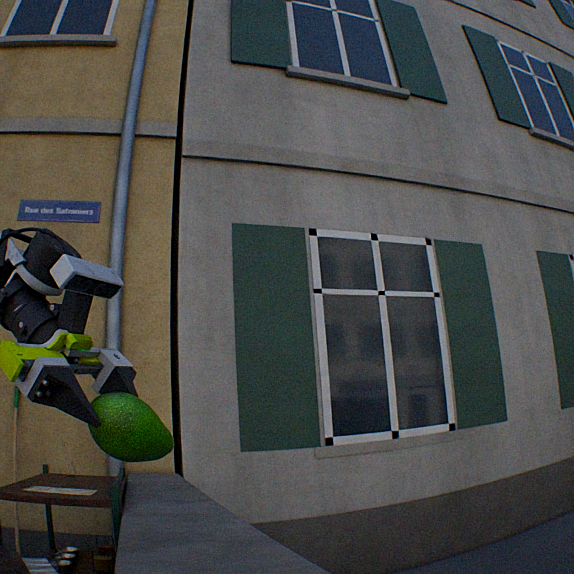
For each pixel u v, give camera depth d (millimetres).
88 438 2512
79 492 1230
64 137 3041
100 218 2944
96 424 401
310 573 564
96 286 472
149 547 726
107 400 415
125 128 3085
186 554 687
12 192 2808
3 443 2334
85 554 1691
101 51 3353
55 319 469
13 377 373
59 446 2442
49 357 404
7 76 3046
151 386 2722
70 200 2918
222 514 1119
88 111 3157
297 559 646
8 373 375
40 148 2963
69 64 3234
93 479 1699
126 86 3312
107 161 3083
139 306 2850
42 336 450
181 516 1082
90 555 1686
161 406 2702
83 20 3403
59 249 474
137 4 3616
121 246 2834
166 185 3151
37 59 3167
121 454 411
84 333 485
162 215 3076
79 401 399
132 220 3005
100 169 3046
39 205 2838
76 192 2947
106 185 3024
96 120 3115
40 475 1665
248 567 609
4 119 2905
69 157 3008
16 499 1040
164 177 3165
